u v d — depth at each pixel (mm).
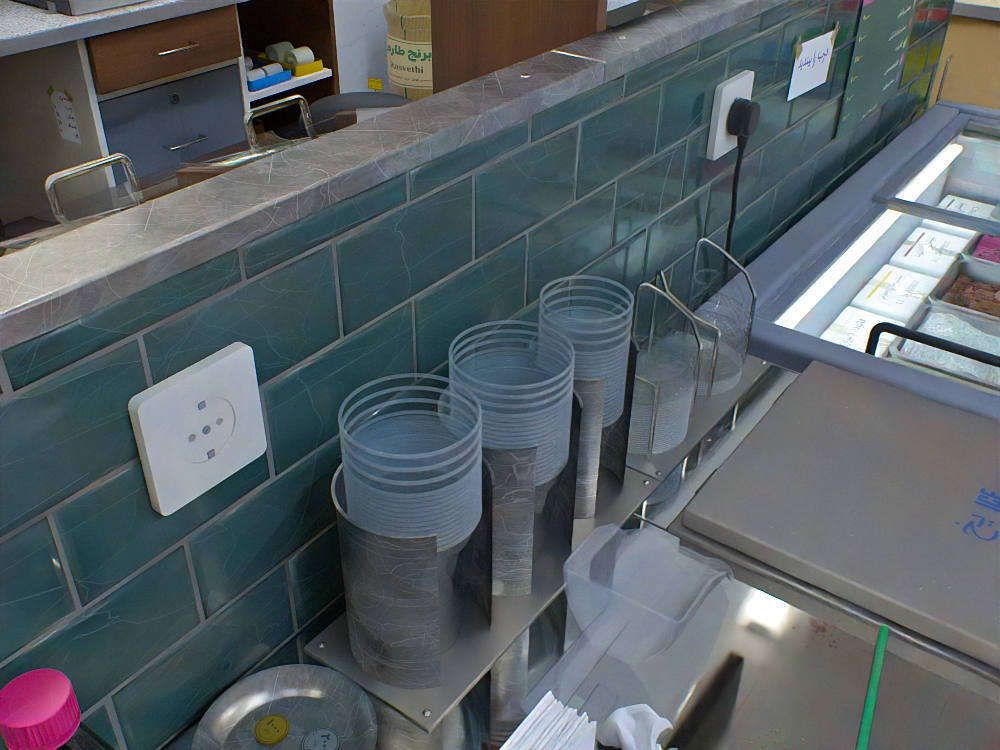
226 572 664
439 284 759
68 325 499
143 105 2348
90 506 549
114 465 553
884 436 936
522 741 535
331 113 2491
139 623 612
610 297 1019
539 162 816
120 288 514
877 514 841
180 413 567
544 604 780
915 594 762
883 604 763
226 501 641
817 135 1412
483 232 781
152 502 582
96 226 549
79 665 582
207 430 590
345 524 648
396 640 681
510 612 772
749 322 1056
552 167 835
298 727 680
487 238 789
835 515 839
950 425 952
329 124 2429
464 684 712
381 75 4280
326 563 758
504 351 874
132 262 516
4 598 522
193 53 2388
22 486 507
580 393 791
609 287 1008
